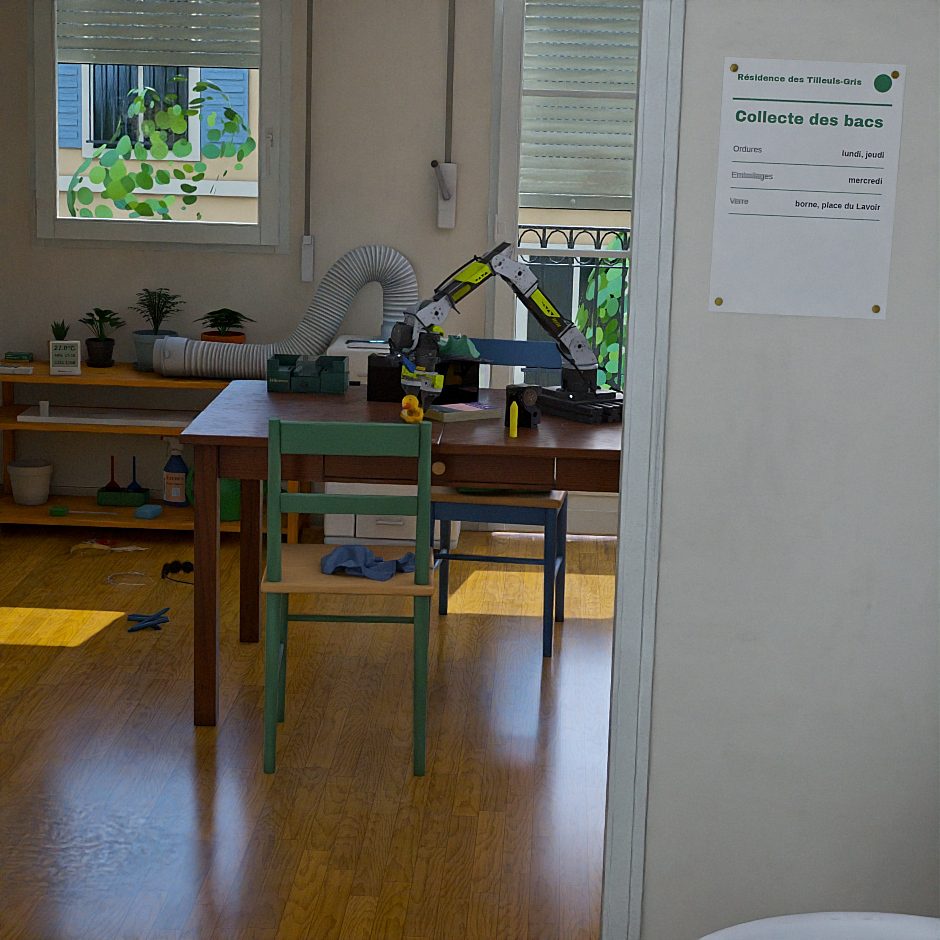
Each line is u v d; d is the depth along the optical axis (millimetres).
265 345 6972
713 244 2485
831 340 2503
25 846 4414
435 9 7046
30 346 7339
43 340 7333
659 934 2663
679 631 2583
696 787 2622
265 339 7296
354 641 5989
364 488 6898
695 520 2554
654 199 2474
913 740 2597
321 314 6935
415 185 7166
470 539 7263
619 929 2658
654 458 2529
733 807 2625
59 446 7406
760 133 2457
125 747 5045
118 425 7000
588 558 7040
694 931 2660
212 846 4443
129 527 7029
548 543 5822
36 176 7174
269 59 7059
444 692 5542
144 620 6057
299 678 5628
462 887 4265
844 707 2592
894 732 2596
